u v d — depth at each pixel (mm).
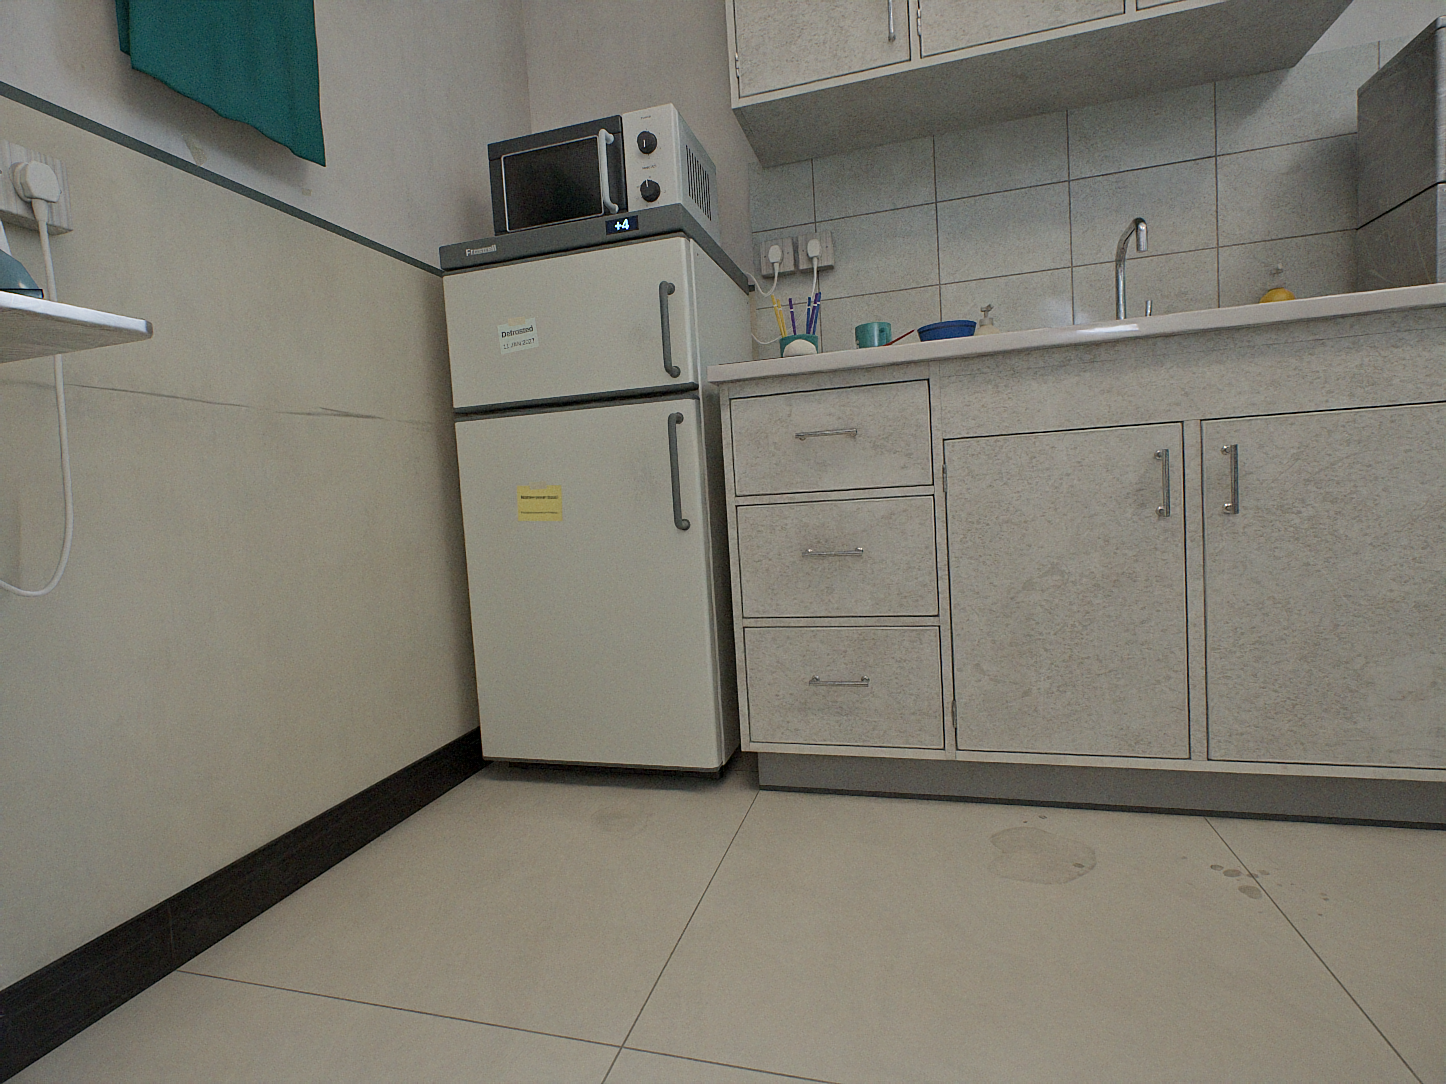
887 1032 816
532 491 1520
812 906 1069
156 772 1007
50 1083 817
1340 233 1561
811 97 1563
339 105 1382
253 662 1158
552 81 2047
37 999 855
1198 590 1199
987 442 1272
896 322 1831
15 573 862
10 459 862
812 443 1358
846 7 1508
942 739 1332
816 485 1362
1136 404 1203
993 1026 815
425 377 1588
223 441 1124
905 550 1326
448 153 1700
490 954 1002
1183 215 1640
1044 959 921
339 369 1354
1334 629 1150
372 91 1468
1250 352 1152
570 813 1437
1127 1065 750
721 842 1280
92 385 950
